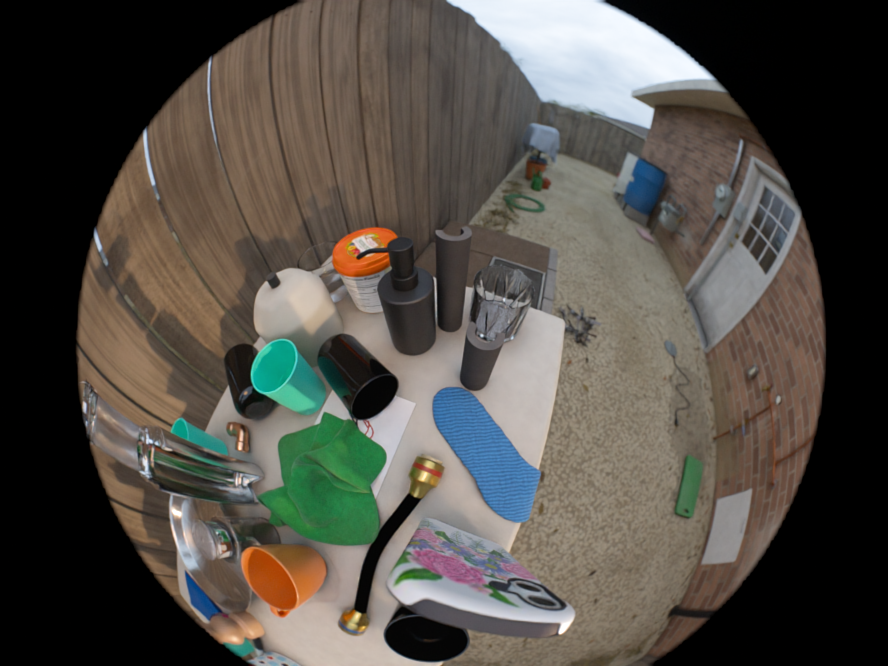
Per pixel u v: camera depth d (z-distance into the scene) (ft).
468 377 0.982
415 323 0.955
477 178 5.352
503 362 1.163
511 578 0.310
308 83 0.673
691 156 3.640
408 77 1.415
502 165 7.572
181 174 0.340
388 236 1.124
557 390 3.677
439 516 0.774
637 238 7.416
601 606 1.460
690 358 4.118
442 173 3.465
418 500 0.749
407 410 1.012
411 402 1.033
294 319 0.866
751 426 1.690
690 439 2.972
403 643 0.273
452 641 0.303
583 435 3.246
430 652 0.249
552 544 2.334
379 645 0.354
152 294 0.470
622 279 5.519
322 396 0.990
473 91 2.773
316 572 0.477
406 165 2.446
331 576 0.564
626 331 4.453
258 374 0.765
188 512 0.455
